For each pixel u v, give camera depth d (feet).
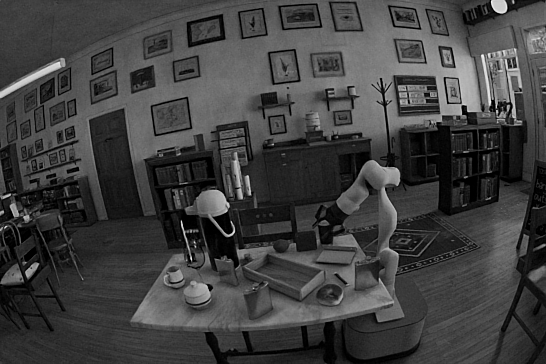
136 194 15.195
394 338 3.726
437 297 5.200
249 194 10.372
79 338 4.714
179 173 9.821
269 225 11.803
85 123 14.180
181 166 9.781
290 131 14.481
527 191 9.167
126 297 6.945
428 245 7.642
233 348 4.896
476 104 13.976
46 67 6.992
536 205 5.009
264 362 4.461
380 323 3.862
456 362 3.149
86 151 14.573
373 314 4.139
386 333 3.707
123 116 14.176
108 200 15.316
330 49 13.503
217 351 3.841
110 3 8.924
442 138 9.272
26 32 7.094
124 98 13.938
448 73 13.606
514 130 10.285
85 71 13.422
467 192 9.146
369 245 8.587
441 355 3.488
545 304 2.156
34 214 8.076
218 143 13.990
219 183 9.991
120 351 4.573
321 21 13.133
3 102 13.278
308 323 2.596
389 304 2.567
